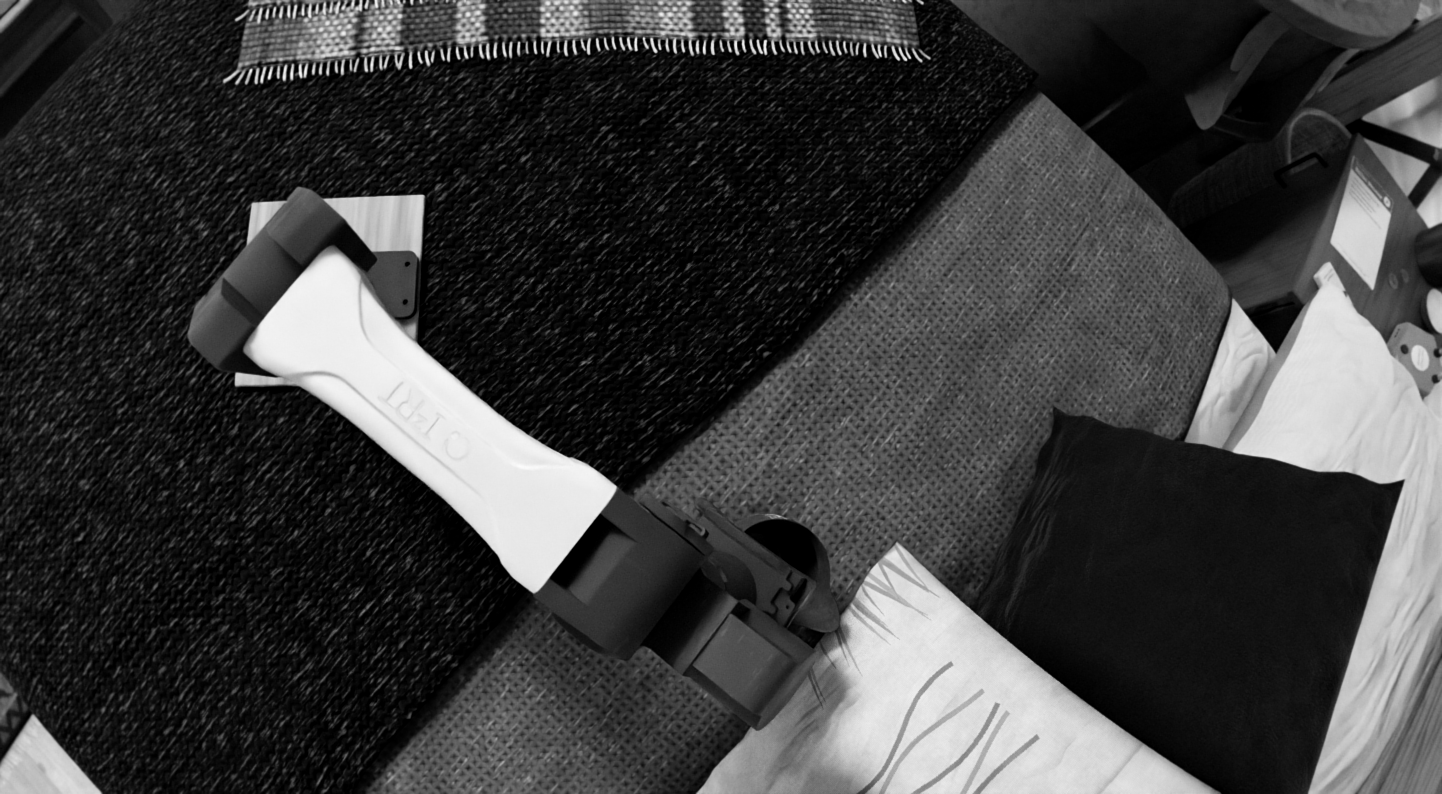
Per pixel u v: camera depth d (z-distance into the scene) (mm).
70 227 664
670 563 359
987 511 816
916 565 696
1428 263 1000
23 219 652
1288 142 1272
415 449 323
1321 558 560
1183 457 691
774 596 505
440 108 763
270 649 653
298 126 731
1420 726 733
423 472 325
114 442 647
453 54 774
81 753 596
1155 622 608
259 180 715
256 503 671
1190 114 1117
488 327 741
